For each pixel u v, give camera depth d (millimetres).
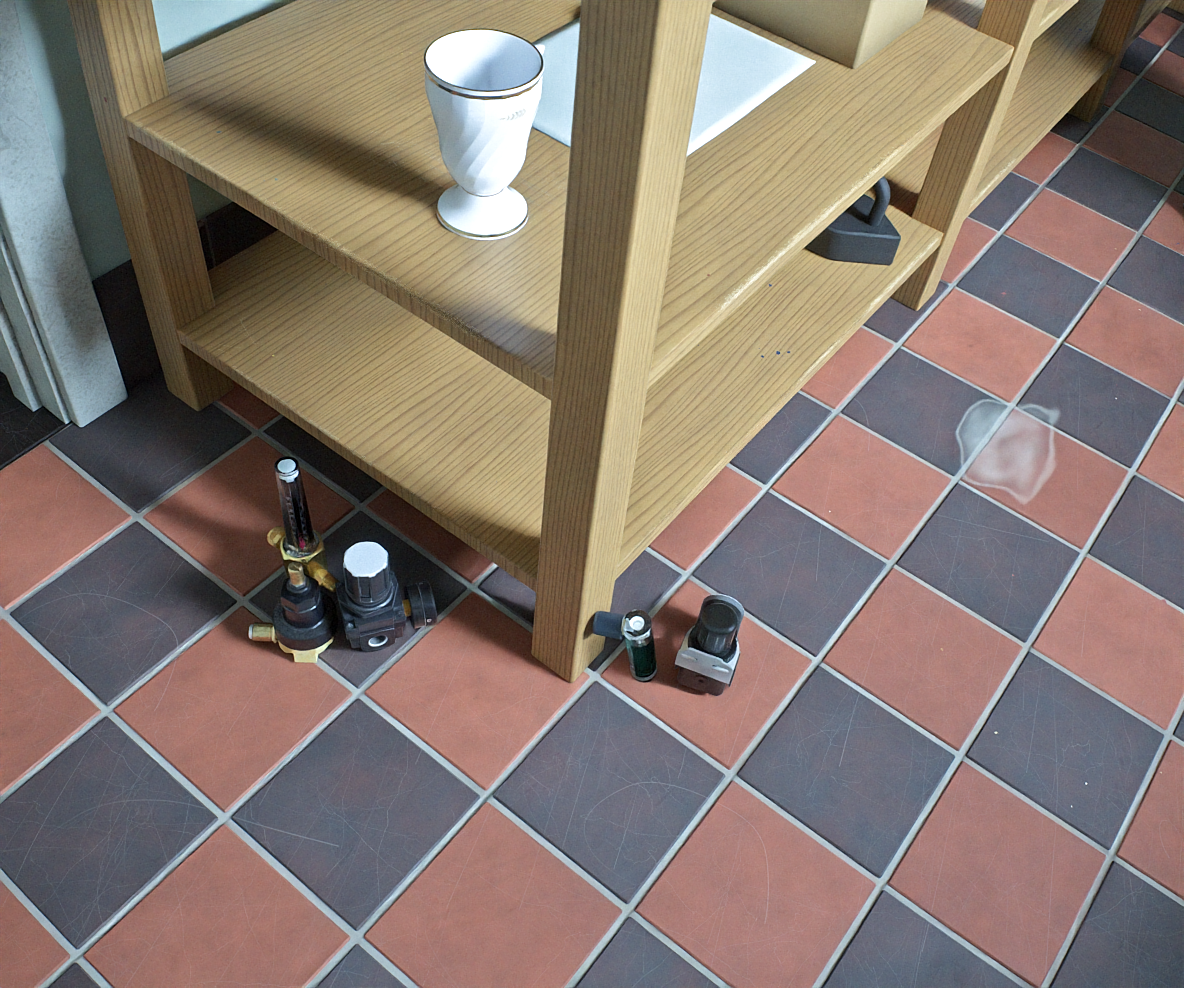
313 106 973
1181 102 1846
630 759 999
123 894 887
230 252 1241
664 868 942
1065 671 1102
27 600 1050
